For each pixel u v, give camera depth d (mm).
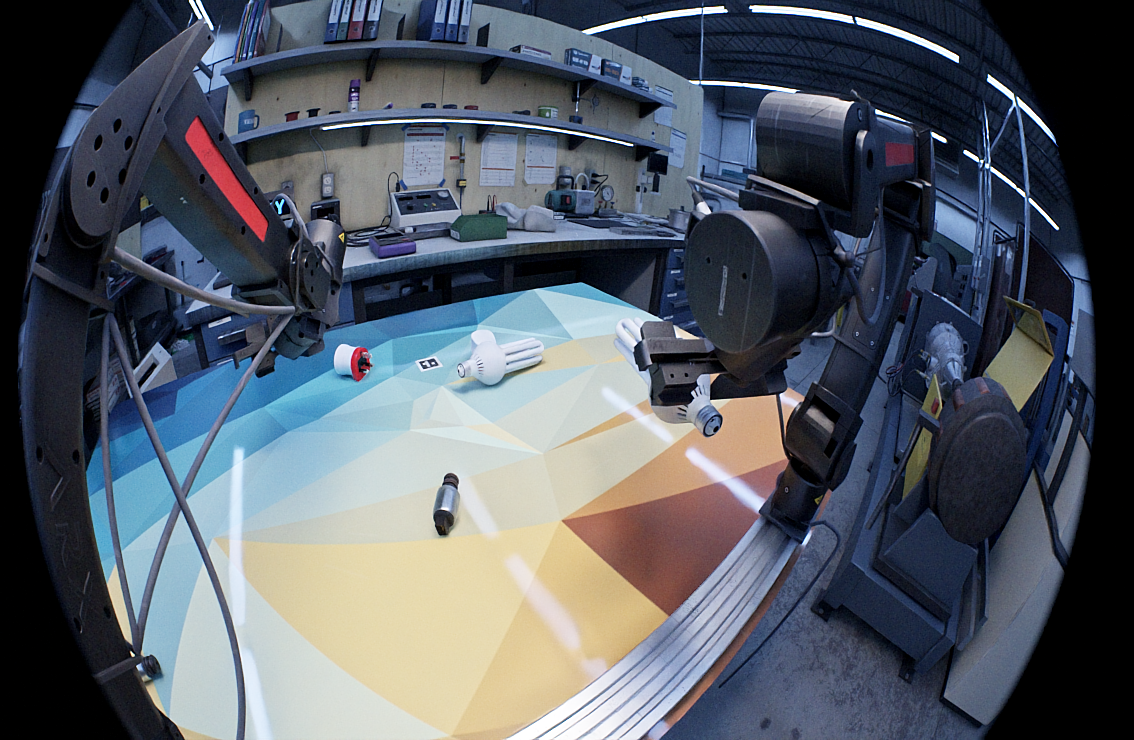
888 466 1247
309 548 316
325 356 672
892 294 246
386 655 243
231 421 455
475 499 421
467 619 292
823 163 136
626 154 2312
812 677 766
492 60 1442
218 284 806
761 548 335
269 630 219
